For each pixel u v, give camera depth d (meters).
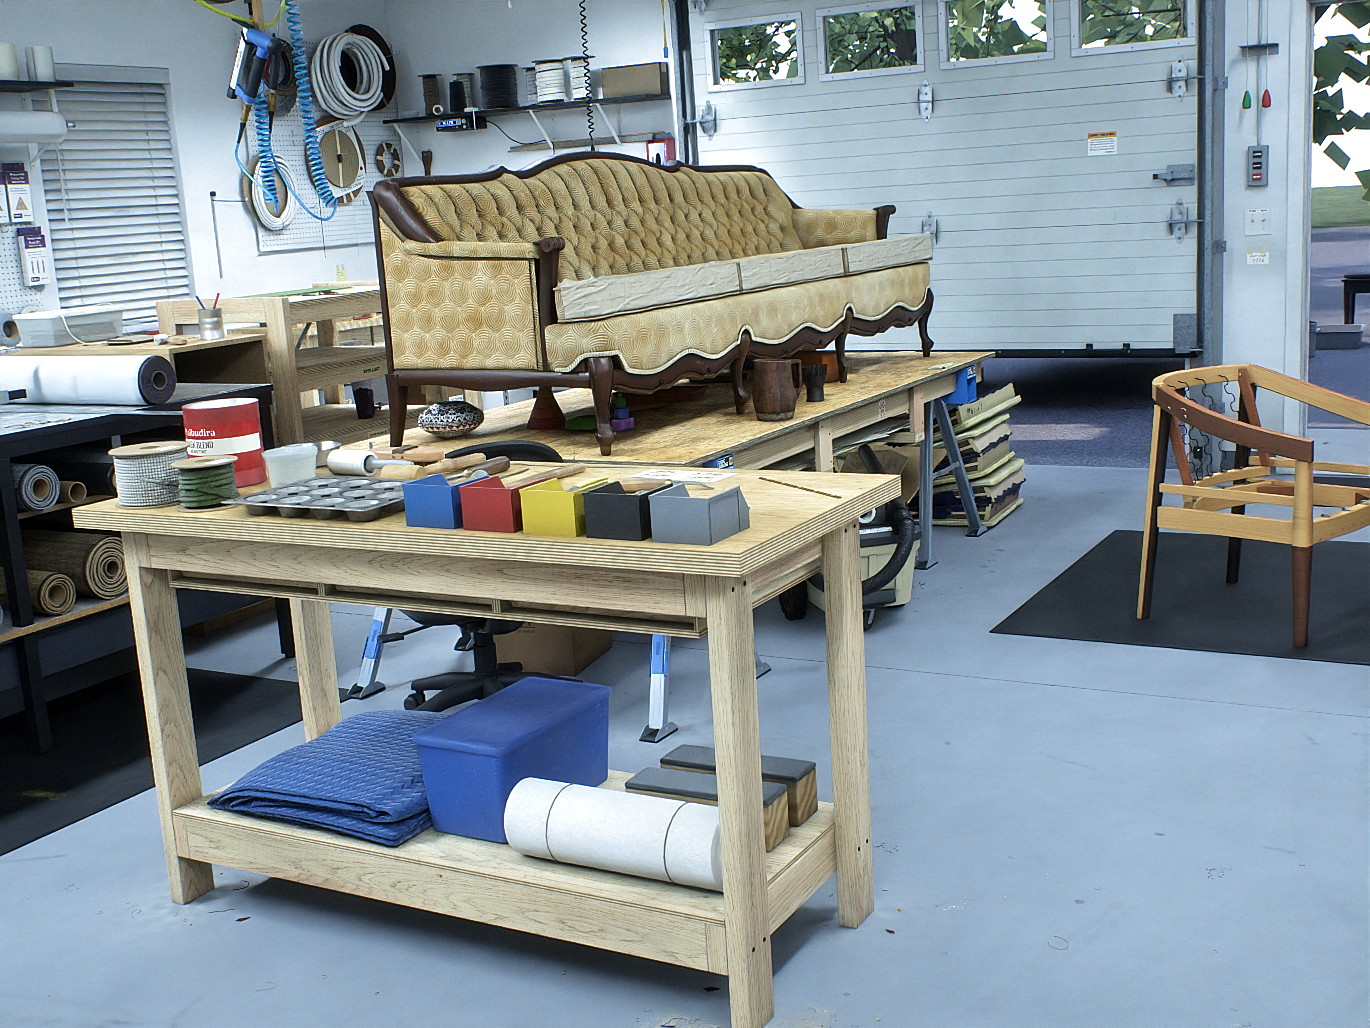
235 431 3.241
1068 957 2.862
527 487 2.633
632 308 4.252
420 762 3.044
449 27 8.798
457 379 4.423
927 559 5.786
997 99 7.286
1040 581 5.490
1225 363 7.100
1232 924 2.947
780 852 2.878
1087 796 3.589
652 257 5.312
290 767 3.217
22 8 6.938
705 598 2.514
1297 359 6.933
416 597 2.901
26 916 3.311
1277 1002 2.666
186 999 2.913
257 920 3.223
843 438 5.254
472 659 4.981
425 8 8.851
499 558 2.626
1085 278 7.255
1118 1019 2.644
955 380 5.848
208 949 3.108
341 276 8.779
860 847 3.016
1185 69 6.851
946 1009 2.710
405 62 8.996
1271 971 2.768
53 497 4.293
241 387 4.920
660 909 2.686
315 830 3.119
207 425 3.226
